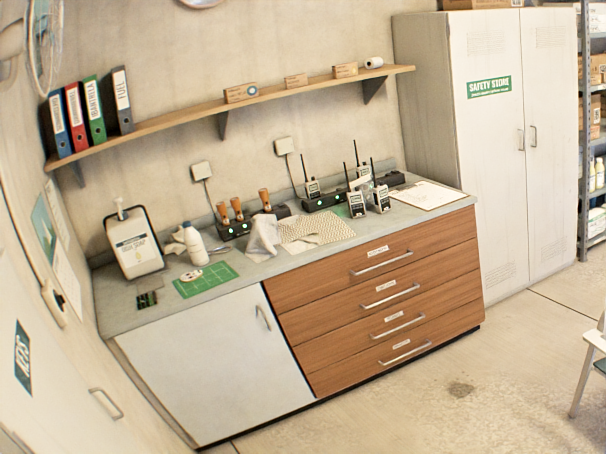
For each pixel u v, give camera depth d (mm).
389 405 2103
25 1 739
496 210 2597
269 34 1903
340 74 1962
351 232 1920
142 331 1343
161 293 1483
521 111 2472
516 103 2431
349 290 1931
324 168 2354
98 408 561
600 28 2639
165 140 1749
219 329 1572
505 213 2650
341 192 2183
